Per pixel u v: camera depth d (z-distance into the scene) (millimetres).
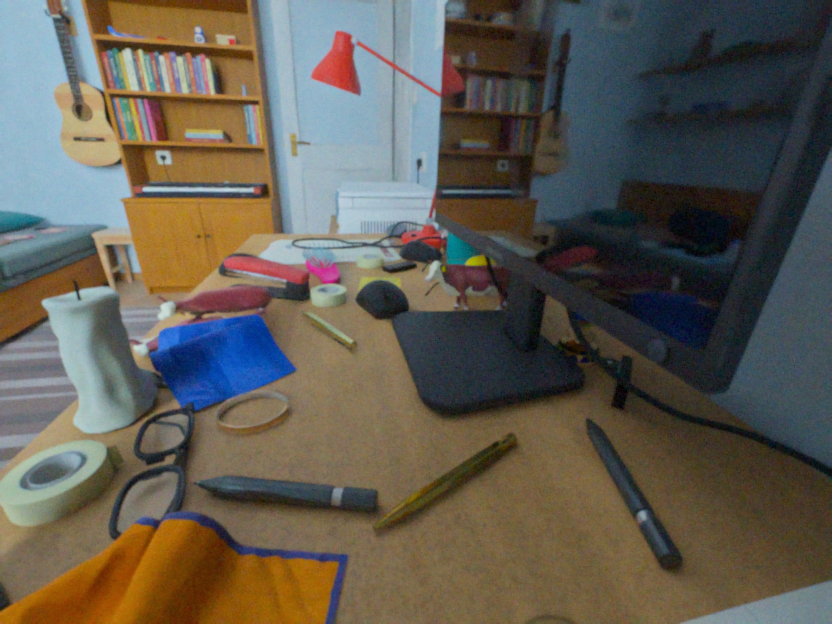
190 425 302
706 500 263
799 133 138
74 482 240
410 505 242
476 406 339
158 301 2496
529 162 322
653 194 201
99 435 306
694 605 200
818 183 307
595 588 207
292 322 518
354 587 204
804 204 147
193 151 2628
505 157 365
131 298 2533
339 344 462
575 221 267
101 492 255
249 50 2268
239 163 2708
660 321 202
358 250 899
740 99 157
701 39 171
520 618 192
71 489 237
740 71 156
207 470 276
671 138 189
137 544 206
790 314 330
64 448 267
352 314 549
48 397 1508
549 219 298
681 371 192
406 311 544
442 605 197
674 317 193
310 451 296
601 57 233
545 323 537
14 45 2257
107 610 186
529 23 310
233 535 230
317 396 363
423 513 247
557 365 402
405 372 407
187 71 2257
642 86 204
